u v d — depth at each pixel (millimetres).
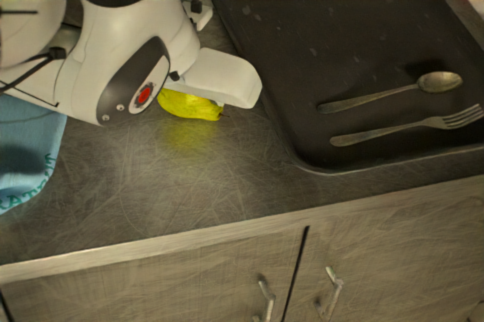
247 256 1115
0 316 1080
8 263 971
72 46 818
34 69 799
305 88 1173
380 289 1339
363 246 1184
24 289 1035
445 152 1086
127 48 809
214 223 1023
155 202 1039
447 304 1488
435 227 1195
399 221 1147
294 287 1242
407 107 1159
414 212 1136
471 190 1120
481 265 1371
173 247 1036
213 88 970
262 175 1075
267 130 1124
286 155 1098
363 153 1102
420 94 1177
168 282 1120
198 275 1125
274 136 1118
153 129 1116
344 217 1087
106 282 1075
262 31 1245
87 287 1073
